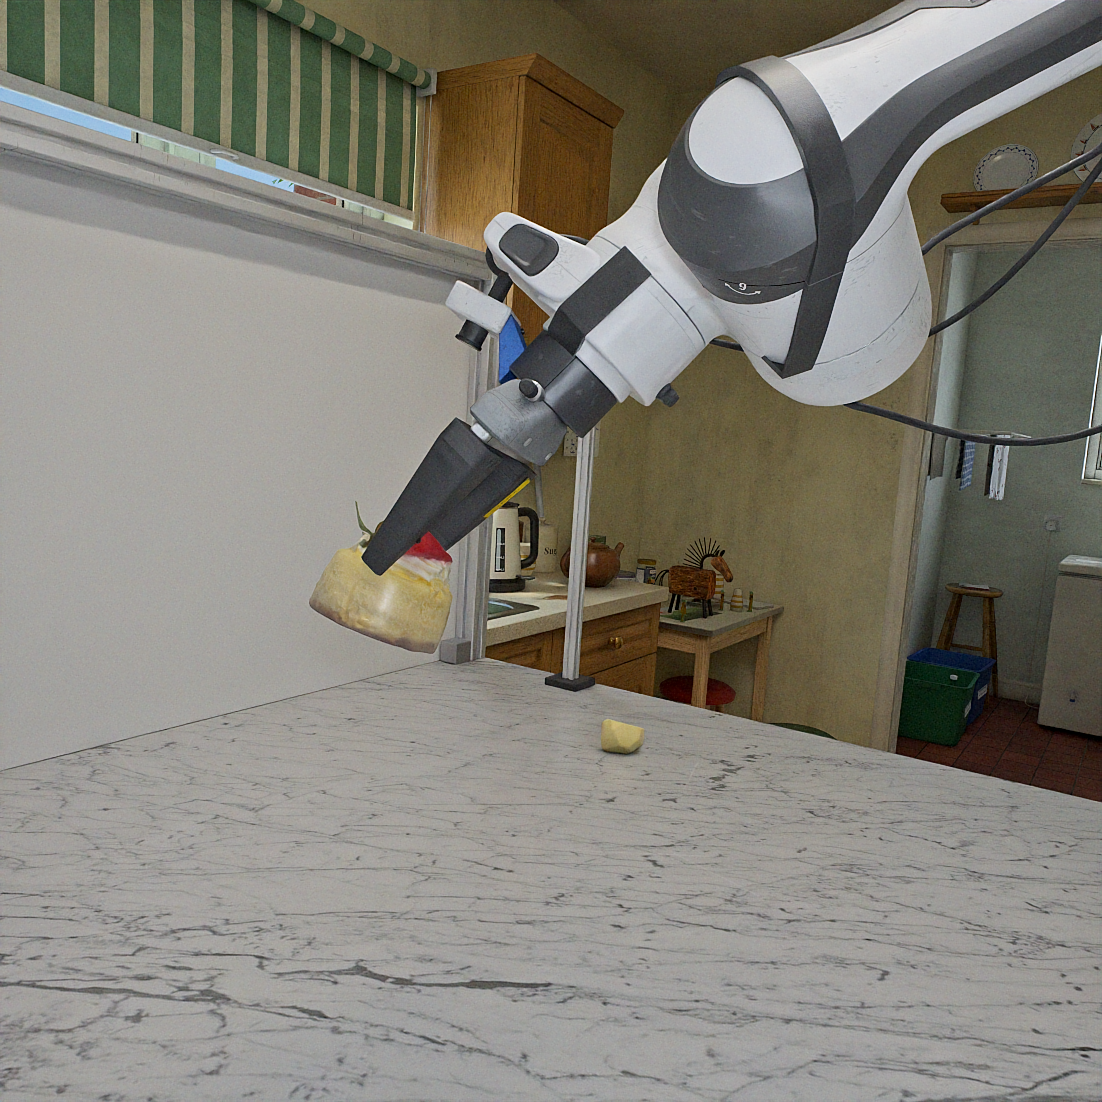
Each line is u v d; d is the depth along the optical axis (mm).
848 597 3305
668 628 2952
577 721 1326
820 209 360
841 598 3319
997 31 360
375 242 1320
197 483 1176
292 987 668
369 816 964
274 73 2020
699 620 3011
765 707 3504
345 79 2188
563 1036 634
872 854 952
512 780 1088
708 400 3541
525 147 2289
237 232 1179
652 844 942
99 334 1048
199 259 1140
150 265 1088
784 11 2804
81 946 702
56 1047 591
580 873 870
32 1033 602
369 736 1207
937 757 4165
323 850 882
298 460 1306
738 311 429
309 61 2096
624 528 3620
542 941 750
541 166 2362
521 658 2095
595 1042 630
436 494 483
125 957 691
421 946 731
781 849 950
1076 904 873
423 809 990
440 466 477
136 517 1113
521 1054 613
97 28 1694
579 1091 582
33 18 1602
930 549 5136
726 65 3234
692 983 705
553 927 772
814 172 358
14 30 1580
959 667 5004
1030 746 4415
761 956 749
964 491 5337
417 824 952
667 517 3670
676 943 760
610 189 3234
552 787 1075
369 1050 607
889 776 1185
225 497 1213
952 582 5406
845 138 361
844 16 2811
